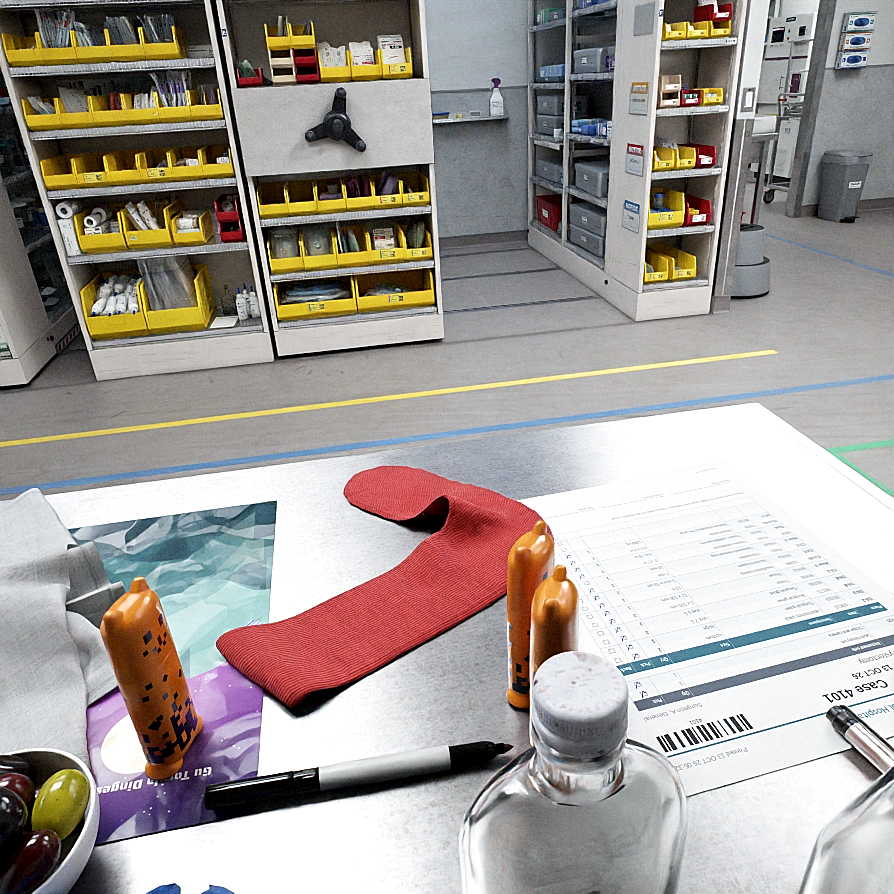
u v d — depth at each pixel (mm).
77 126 3172
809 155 6305
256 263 3553
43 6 3190
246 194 3504
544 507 572
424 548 510
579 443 670
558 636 318
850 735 357
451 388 3347
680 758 359
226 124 3253
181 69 3496
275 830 336
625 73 3813
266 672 410
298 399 3323
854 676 401
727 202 3864
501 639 443
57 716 389
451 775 358
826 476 595
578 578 490
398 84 3281
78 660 426
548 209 5551
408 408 3169
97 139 3572
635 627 445
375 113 3318
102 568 507
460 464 645
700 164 3768
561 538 533
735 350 3603
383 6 3542
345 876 315
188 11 3403
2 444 3046
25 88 3206
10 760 327
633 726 378
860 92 6146
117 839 335
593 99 5403
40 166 3262
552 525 549
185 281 3675
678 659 419
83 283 3624
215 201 3424
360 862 320
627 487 594
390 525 563
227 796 342
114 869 323
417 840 328
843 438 2717
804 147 6264
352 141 3324
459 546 526
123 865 325
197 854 328
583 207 4829
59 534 550
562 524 550
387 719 392
